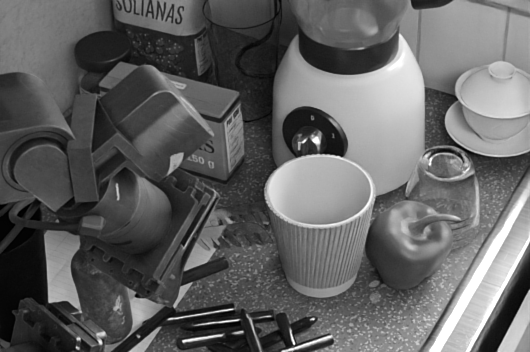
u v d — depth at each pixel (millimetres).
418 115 1125
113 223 768
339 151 1097
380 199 1159
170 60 1290
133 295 1070
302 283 1044
